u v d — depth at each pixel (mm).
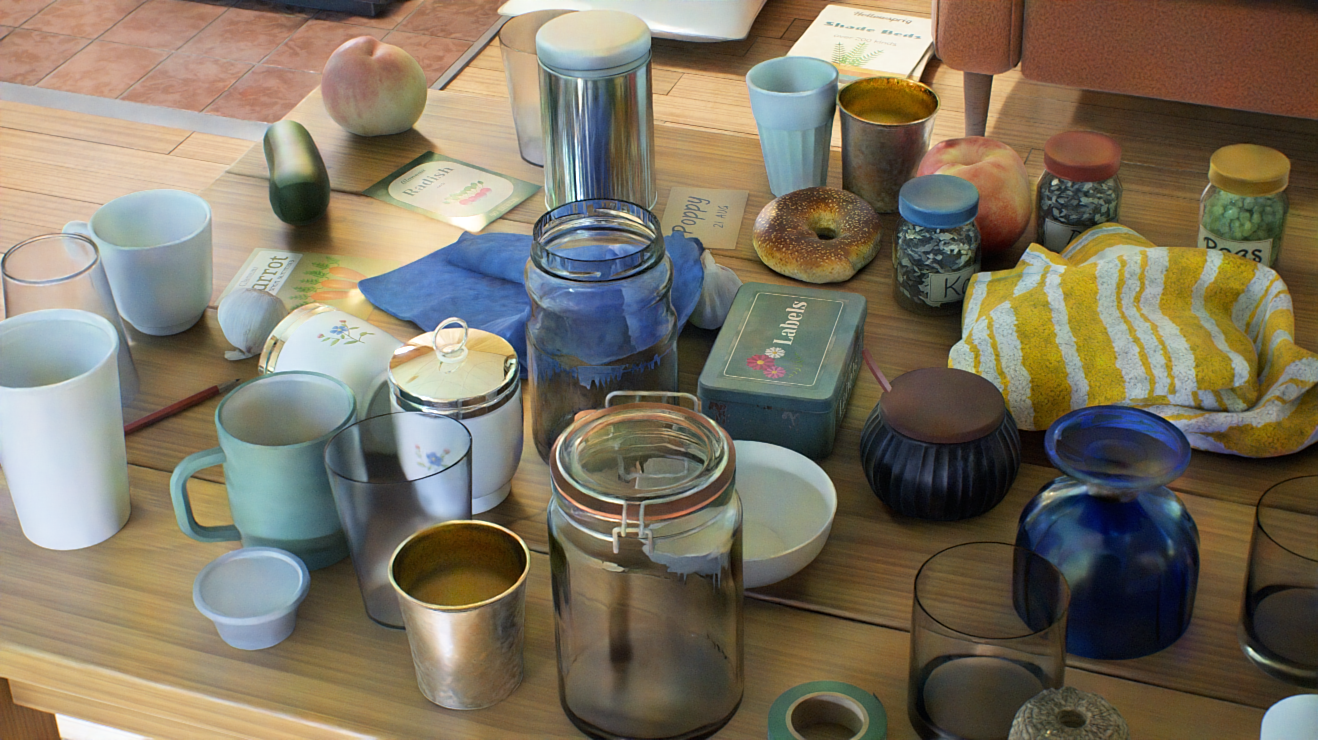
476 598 1297
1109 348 1452
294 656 1306
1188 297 1518
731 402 1438
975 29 3202
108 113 3541
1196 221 1694
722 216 1715
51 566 1383
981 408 1380
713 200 1736
